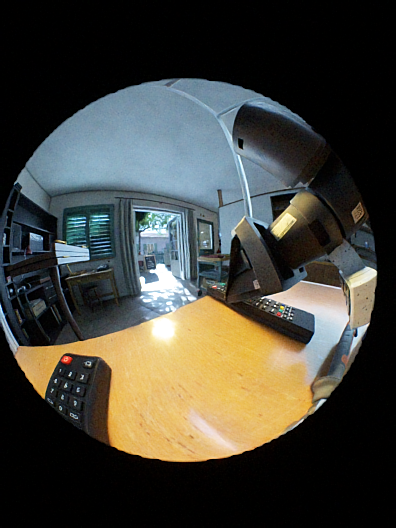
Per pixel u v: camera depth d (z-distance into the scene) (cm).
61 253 19.3
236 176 135.7
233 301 13.0
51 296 63.1
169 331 10.3
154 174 133.5
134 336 9.2
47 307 50.1
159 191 196.8
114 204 158.8
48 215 59.5
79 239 127.3
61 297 26.7
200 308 14.9
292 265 5.7
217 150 80.3
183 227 285.0
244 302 11.9
